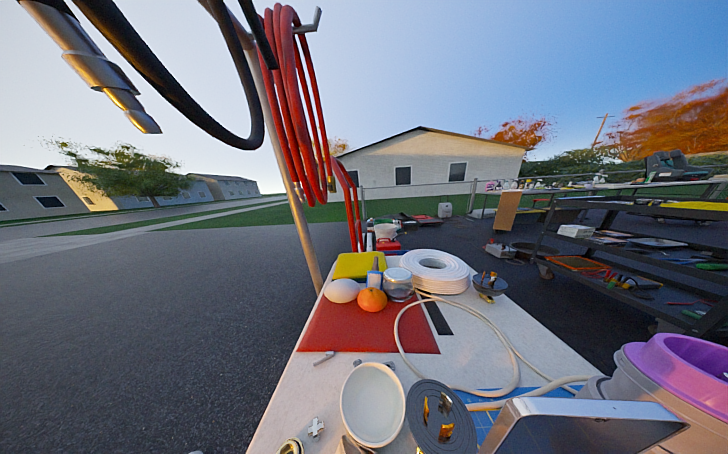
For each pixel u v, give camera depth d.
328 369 0.219
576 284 1.180
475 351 0.230
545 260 1.291
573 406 0.080
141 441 0.549
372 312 0.311
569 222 2.677
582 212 3.289
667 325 0.730
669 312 0.759
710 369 0.107
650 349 0.110
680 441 0.102
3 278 1.930
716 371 0.105
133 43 0.070
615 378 0.127
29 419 0.625
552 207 1.127
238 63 0.154
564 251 1.692
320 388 0.199
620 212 3.097
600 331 0.823
